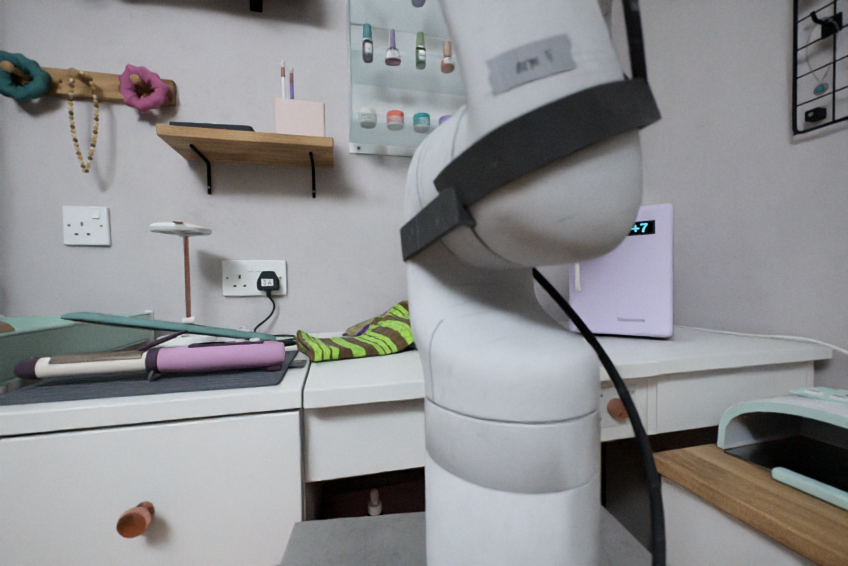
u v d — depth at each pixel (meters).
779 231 0.670
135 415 0.359
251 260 0.836
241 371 0.467
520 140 0.124
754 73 0.703
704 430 0.769
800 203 0.639
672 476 0.442
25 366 0.392
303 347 0.603
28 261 0.744
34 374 0.393
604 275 0.701
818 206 0.616
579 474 0.151
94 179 0.768
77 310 0.766
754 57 0.703
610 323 0.698
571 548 0.150
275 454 0.389
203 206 0.818
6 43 0.728
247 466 0.383
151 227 0.654
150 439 0.361
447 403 0.163
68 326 0.518
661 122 0.903
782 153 0.663
